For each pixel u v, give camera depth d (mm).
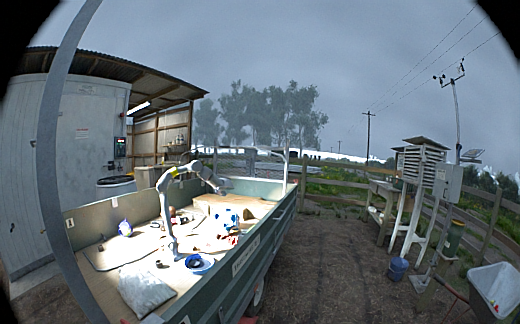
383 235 2135
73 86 903
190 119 3449
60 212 113
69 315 467
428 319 783
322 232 2726
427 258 1694
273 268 1784
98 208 905
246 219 1700
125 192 1245
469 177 5047
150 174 3538
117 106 1742
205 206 1720
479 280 481
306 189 5929
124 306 487
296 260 1944
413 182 1470
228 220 1256
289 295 1381
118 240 995
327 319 1085
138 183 3692
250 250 754
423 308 888
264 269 982
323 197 3541
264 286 1281
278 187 2082
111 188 1135
